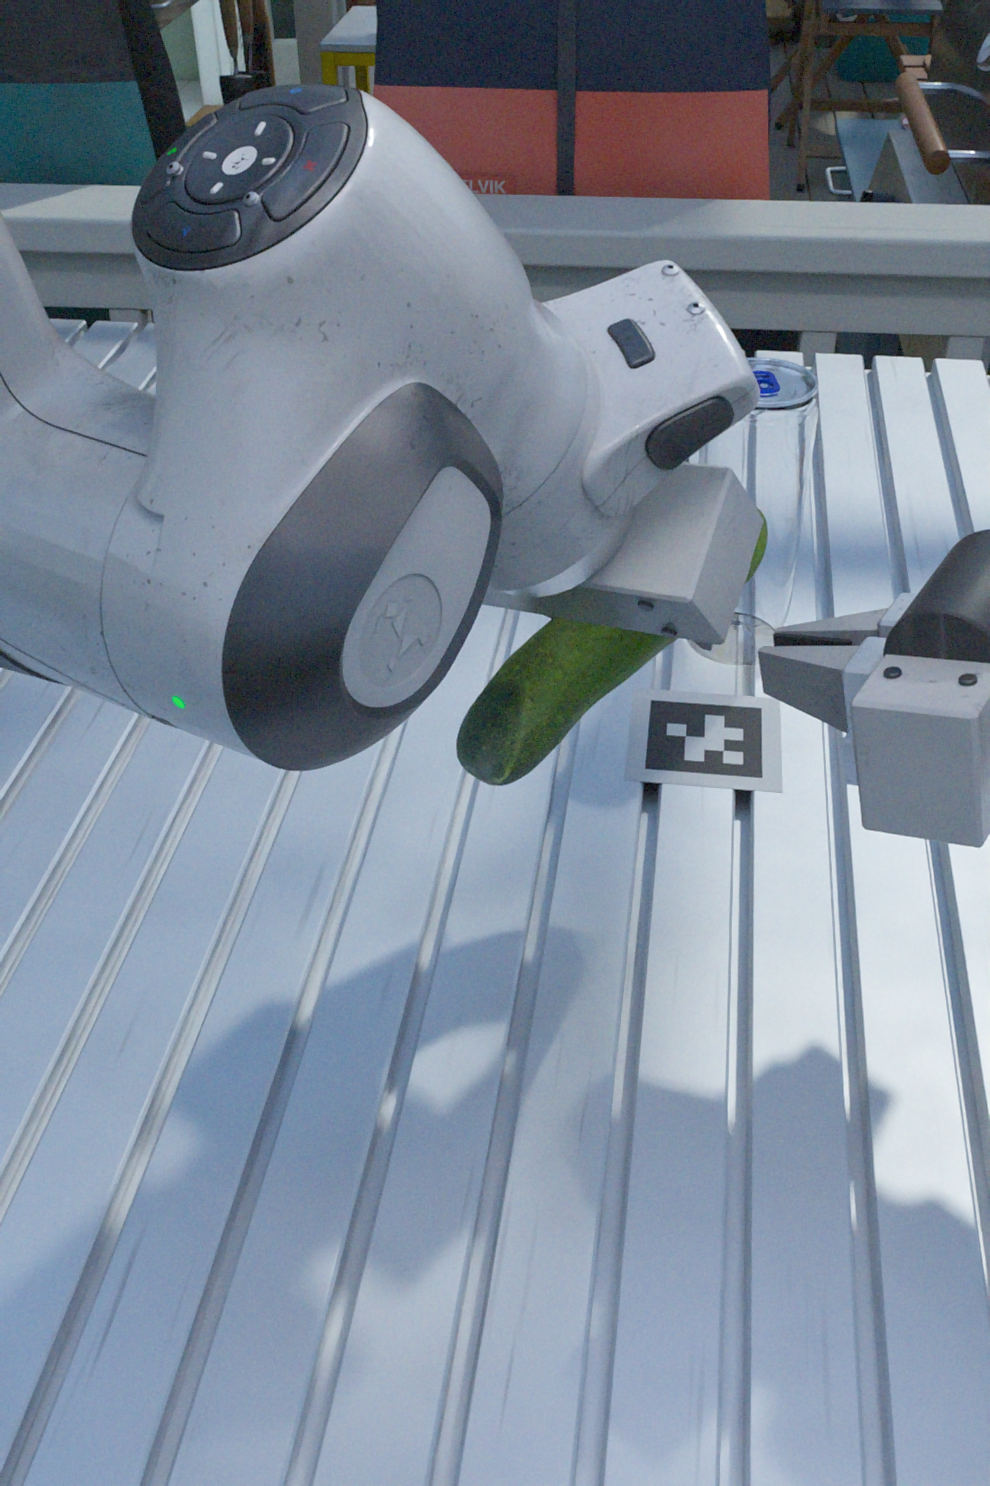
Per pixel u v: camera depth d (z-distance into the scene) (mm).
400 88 1265
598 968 625
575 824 699
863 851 681
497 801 714
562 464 454
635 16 1193
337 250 356
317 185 353
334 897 668
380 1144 570
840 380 1090
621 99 1233
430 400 386
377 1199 551
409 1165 548
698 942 637
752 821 700
